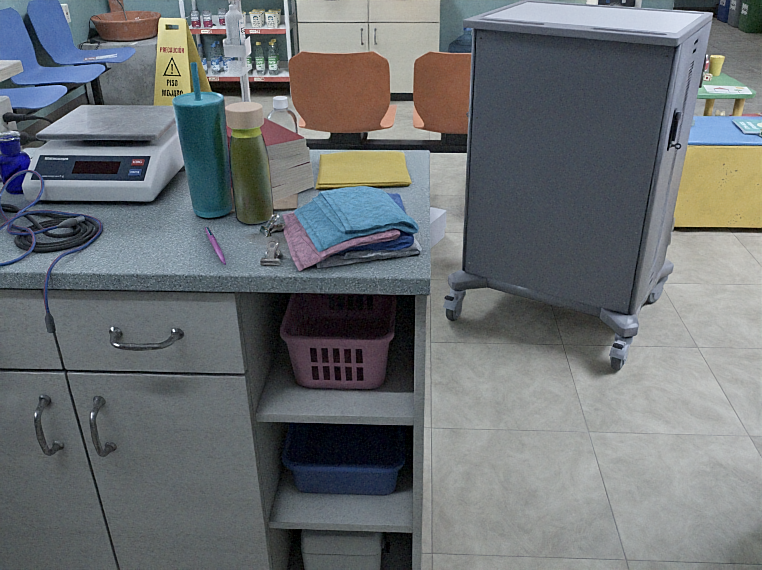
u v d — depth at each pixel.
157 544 1.390
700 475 1.965
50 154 1.348
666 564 1.710
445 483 1.948
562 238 2.381
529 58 2.188
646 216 2.202
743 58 6.561
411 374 1.351
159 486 1.316
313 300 1.503
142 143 1.382
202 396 1.211
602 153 2.192
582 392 2.289
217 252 1.134
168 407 1.226
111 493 1.331
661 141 2.087
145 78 5.222
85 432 1.262
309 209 1.195
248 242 1.184
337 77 3.067
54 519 1.371
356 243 1.085
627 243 2.270
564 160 2.265
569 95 2.171
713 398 2.257
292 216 1.261
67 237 1.208
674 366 2.407
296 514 1.395
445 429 2.140
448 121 3.173
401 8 5.028
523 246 2.471
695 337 2.559
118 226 1.245
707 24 2.213
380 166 1.467
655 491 1.915
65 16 4.926
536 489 1.925
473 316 2.698
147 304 1.129
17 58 4.257
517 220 2.441
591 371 2.387
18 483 1.330
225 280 1.090
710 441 2.083
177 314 1.135
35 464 1.305
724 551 1.741
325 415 1.250
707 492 1.910
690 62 2.123
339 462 1.516
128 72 5.207
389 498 1.429
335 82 3.083
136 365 1.187
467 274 2.632
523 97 2.249
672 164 2.320
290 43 5.285
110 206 1.324
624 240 2.271
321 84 3.095
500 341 2.549
